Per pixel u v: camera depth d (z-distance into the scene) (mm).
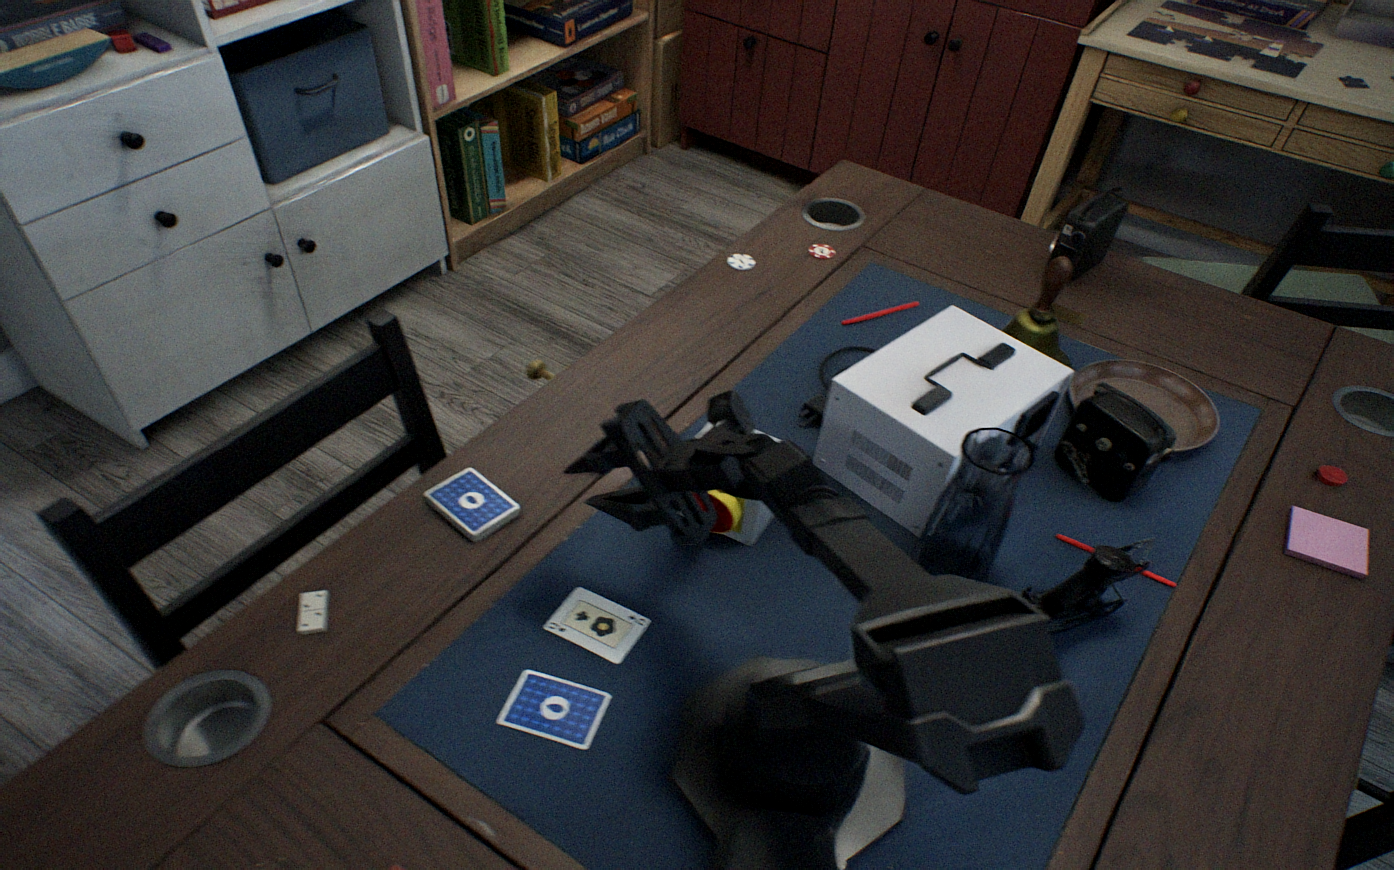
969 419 1063
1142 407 1115
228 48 2219
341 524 2044
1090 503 1184
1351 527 1165
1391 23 2267
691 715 945
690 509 929
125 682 1770
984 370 1123
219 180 1981
